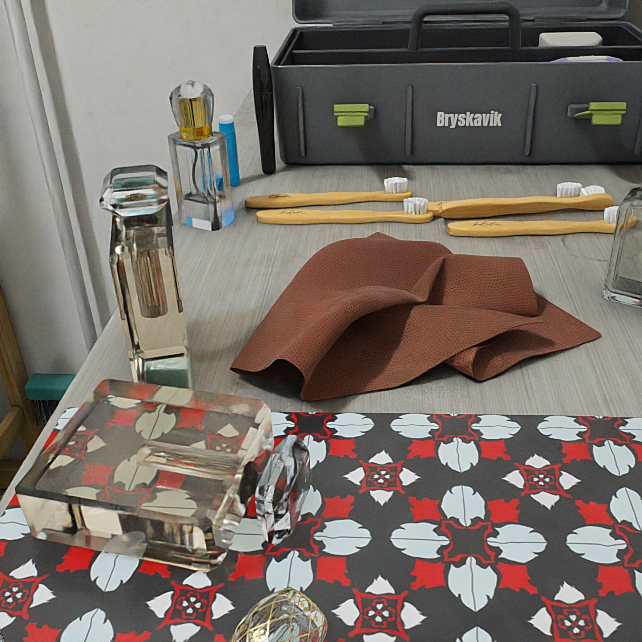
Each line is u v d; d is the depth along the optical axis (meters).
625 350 0.480
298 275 0.516
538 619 0.313
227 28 1.087
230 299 0.554
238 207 0.700
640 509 0.362
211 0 1.068
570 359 0.473
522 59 0.801
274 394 0.453
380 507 0.370
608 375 0.458
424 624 0.313
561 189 0.668
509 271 0.515
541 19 0.875
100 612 0.323
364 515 0.366
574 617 0.313
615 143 0.745
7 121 1.190
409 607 0.320
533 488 0.377
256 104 0.729
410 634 0.309
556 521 0.357
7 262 1.331
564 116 0.734
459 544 0.349
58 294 1.358
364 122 0.682
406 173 0.759
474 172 0.755
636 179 0.725
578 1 0.916
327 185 0.739
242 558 0.345
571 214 0.661
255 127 0.908
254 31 1.086
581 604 0.318
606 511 0.362
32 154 1.217
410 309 0.485
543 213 0.665
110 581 0.337
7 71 1.147
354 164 0.787
